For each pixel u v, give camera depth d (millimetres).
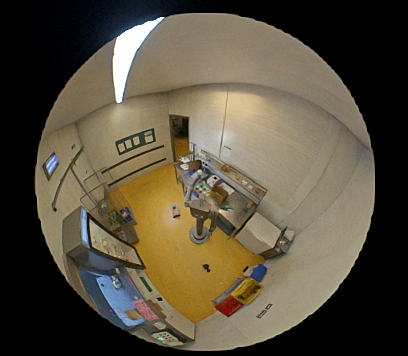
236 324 369
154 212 2897
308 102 639
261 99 1182
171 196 3406
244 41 145
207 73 933
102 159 2483
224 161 2486
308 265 570
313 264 492
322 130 675
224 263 1986
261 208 2183
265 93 1070
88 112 1136
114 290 542
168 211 2979
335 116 354
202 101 2062
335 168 673
